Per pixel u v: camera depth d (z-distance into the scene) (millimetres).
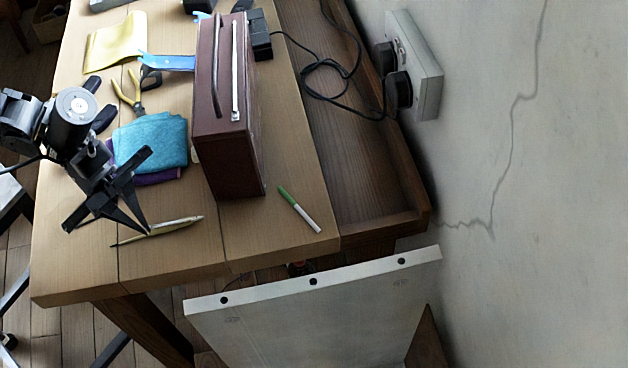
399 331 650
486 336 660
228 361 612
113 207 671
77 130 619
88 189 653
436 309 911
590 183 354
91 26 1109
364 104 942
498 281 588
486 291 635
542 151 424
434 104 675
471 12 499
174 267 747
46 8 2667
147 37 1056
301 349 625
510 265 544
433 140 739
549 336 464
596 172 342
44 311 1658
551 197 423
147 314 1036
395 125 838
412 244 1007
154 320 1076
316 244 760
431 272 504
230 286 1461
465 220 671
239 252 754
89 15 1138
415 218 763
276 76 949
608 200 332
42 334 1608
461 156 638
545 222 443
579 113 350
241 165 734
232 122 681
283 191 798
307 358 665
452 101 625
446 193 731
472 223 646
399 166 823
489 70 496
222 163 726
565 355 432
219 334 527
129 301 940
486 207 587
